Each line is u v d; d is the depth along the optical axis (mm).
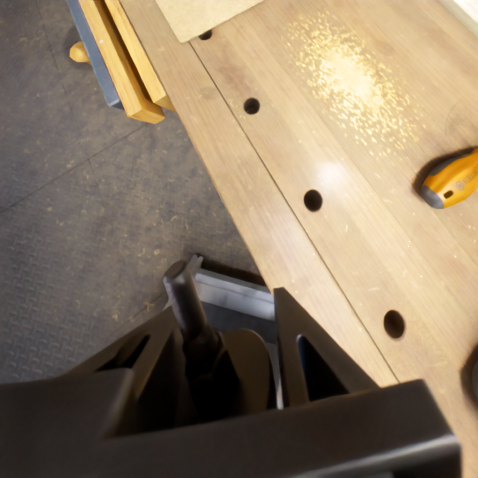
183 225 919
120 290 826
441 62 316
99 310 800
